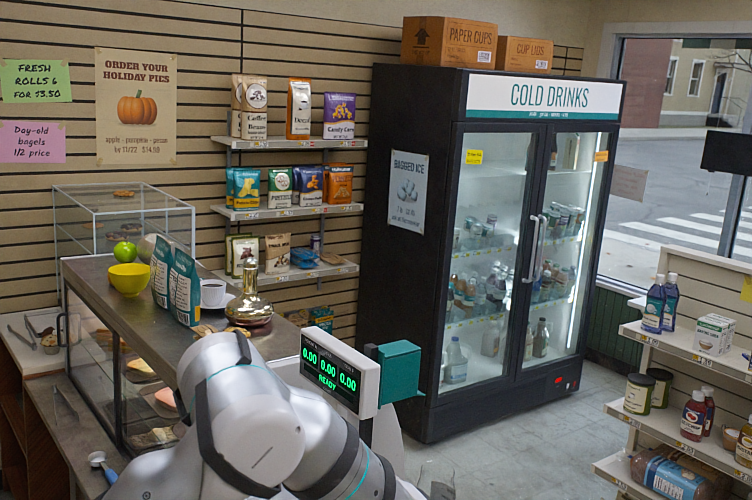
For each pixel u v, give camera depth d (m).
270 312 1.976
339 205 3.656
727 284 2.576
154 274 2.056
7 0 2.748
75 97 2.977
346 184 3.670
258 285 3.749
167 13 3.123
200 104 3.315
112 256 2.544
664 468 2.612
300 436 0.698
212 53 3.290
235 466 0.673
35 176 2.957
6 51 2.786
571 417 4.229
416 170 3.568
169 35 3.152
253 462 0.681
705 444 2.516
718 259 2.584
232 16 3.307
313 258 3.653
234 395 0.696
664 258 2.739
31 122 2.898
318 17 3.580
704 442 2.530
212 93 3.337
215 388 0.715
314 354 1.585
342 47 3.709
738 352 2.509
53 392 2.387
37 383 2.492
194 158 3.361
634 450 2.952
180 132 3.288
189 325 1.920
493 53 3.714
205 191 3.436
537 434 3.998
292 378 1.769
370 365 1.453
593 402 4.448
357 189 3.997
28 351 2.651
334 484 0.822
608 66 4.754
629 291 4.798
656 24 4.440
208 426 0.679
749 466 2.369
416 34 3.578
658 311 2.604
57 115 2.952
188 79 3.251
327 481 0.819
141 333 1.869
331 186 3.632
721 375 2.628
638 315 4.758
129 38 3.051
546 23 4.605
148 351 1.807
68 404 2.327
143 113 3.162
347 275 4.103
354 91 3.822
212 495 0.678
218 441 0.663
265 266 3.520
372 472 0.874
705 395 2.539
